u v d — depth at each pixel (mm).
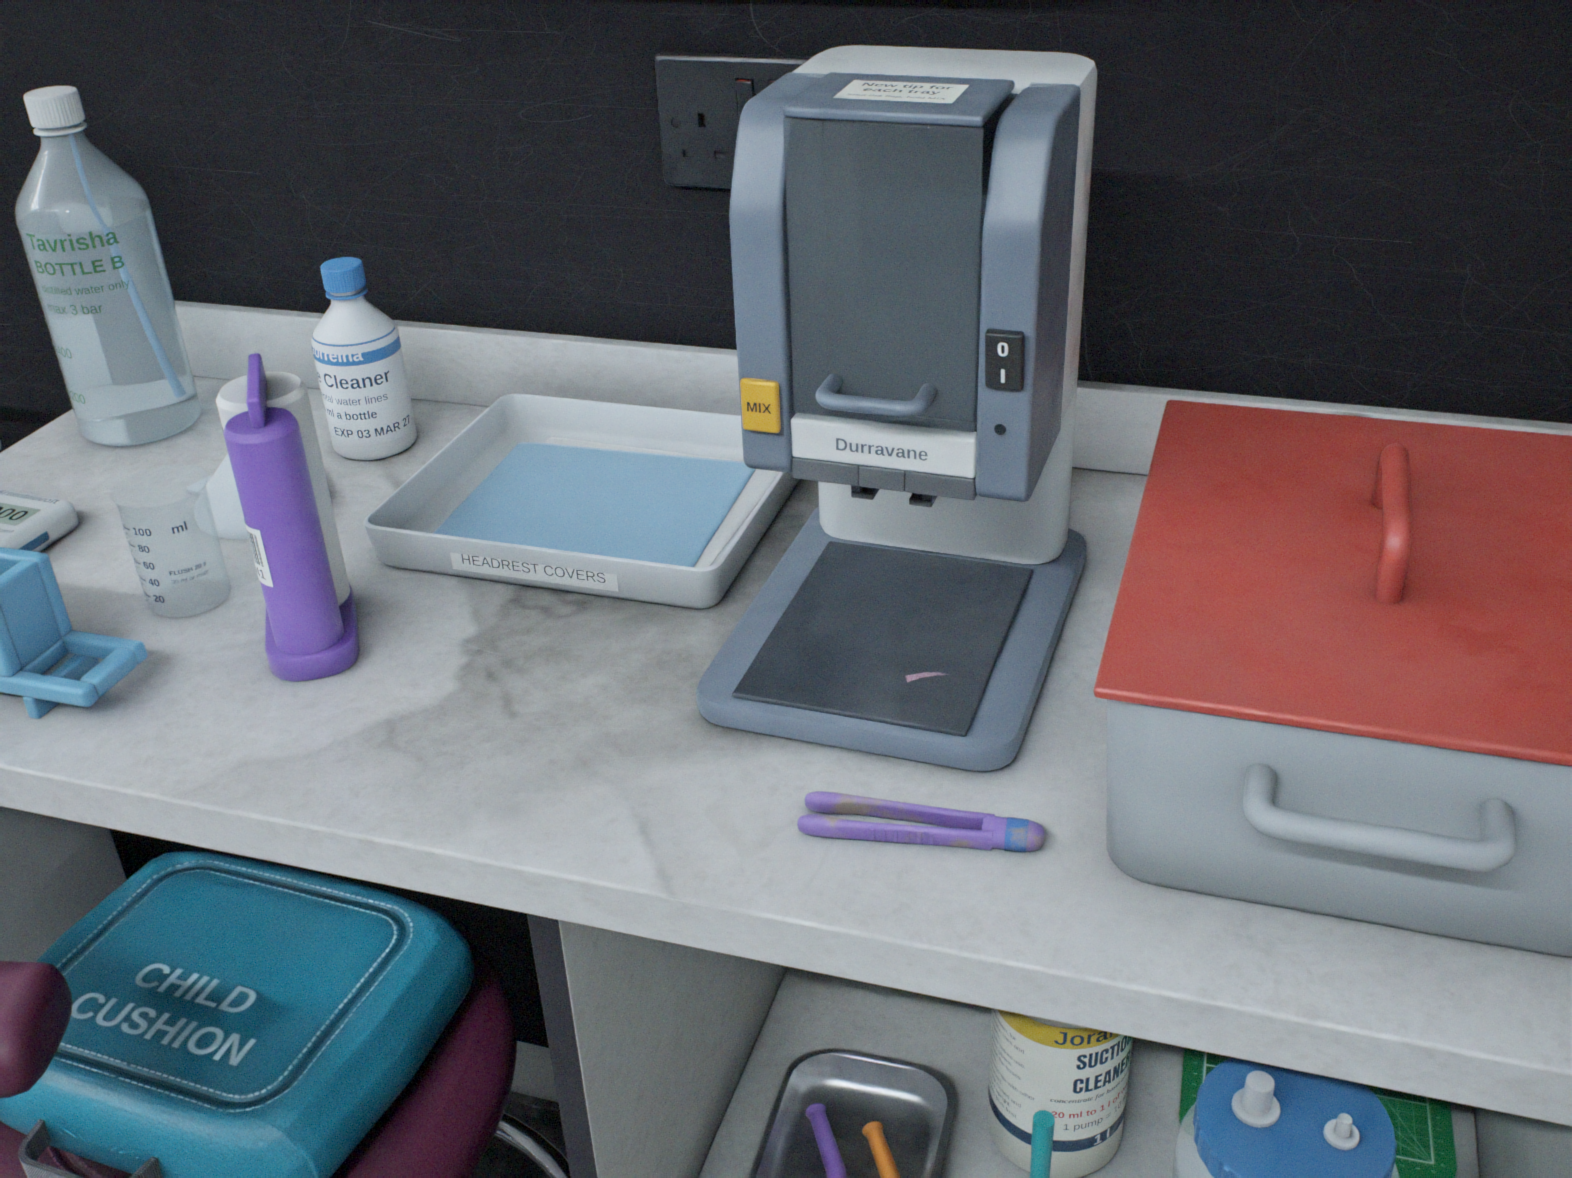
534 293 1123
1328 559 719
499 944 1509
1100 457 1040
